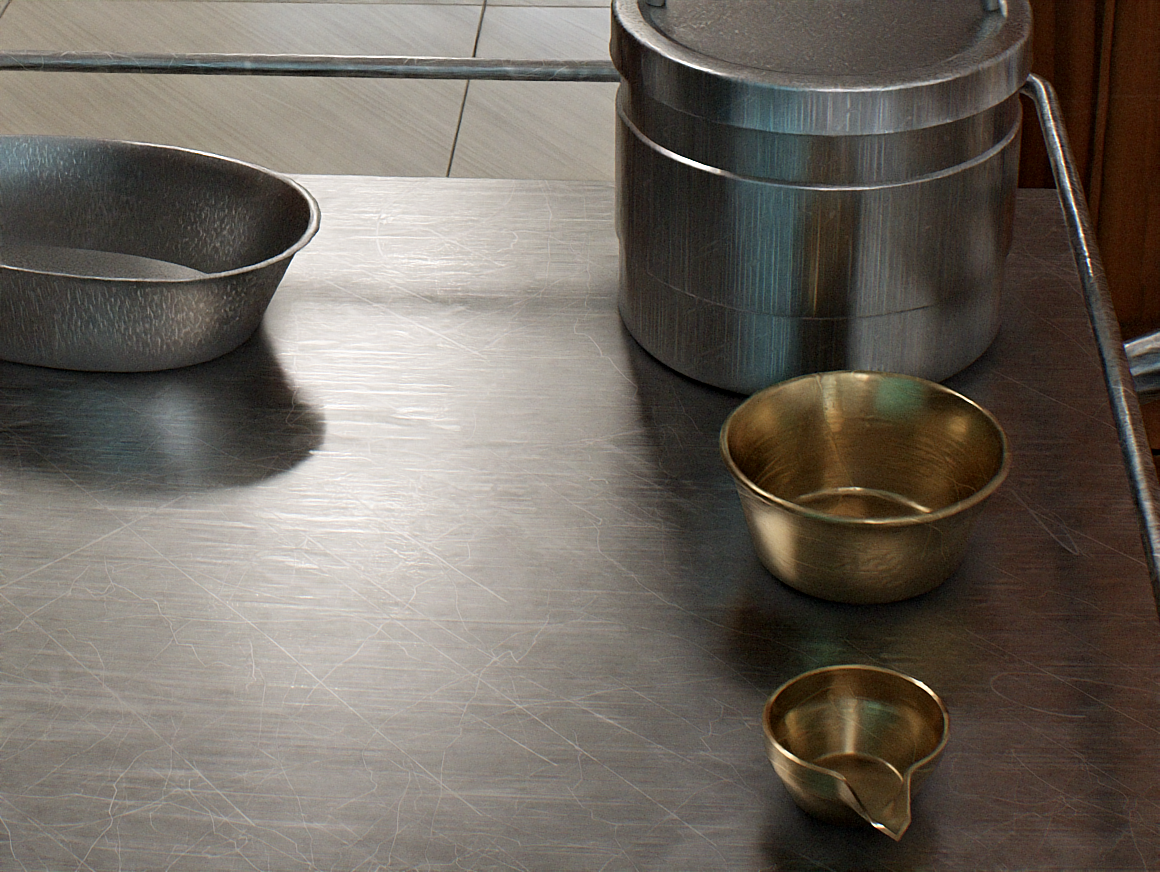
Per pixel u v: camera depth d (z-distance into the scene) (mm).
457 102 3064
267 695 658
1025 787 600
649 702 645
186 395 801
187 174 873
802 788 586
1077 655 647
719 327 773
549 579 698
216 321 806
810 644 662
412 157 2935
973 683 640
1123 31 1623
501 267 866
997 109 753
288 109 3073
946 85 731
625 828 600
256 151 2972
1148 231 1664
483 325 830
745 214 753
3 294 810
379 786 622
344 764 630
